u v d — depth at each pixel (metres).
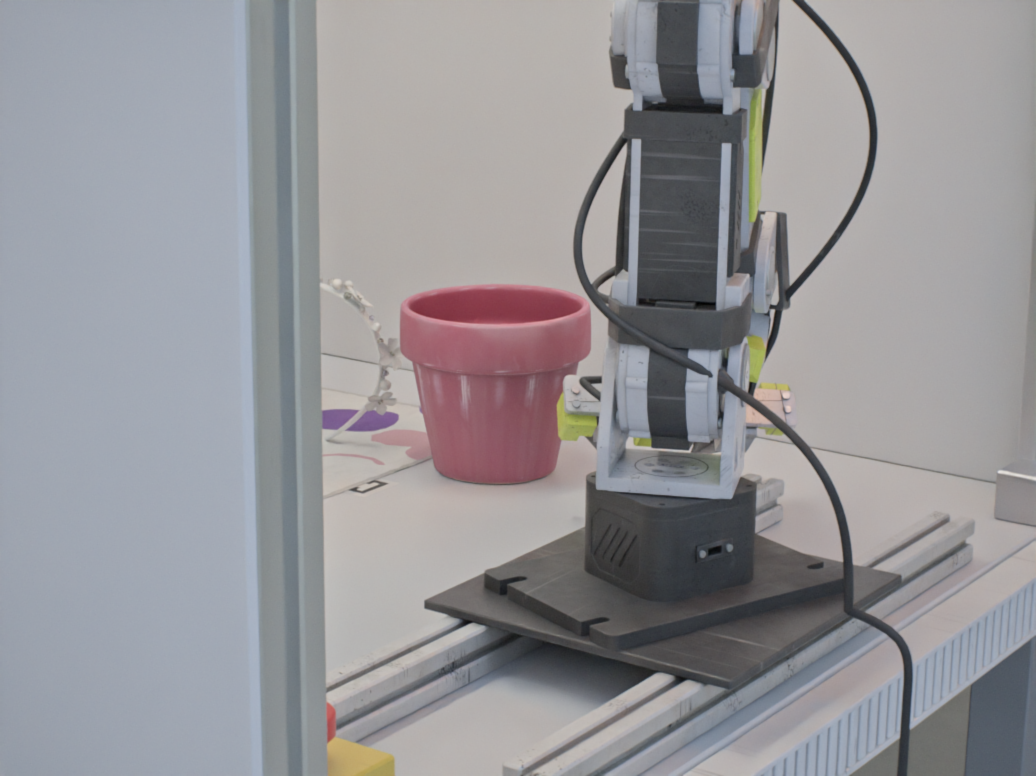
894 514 1.563
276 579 0.857
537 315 1.691
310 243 0.842
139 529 0.873
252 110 0.804
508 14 1.802
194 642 0.868
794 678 1.271
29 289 0.882
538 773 1.076
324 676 0.892
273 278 0.828
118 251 0.848
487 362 1.570
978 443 1.637
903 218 1.634
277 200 0.836
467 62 1.836
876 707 1.271
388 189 1.913
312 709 0.889
